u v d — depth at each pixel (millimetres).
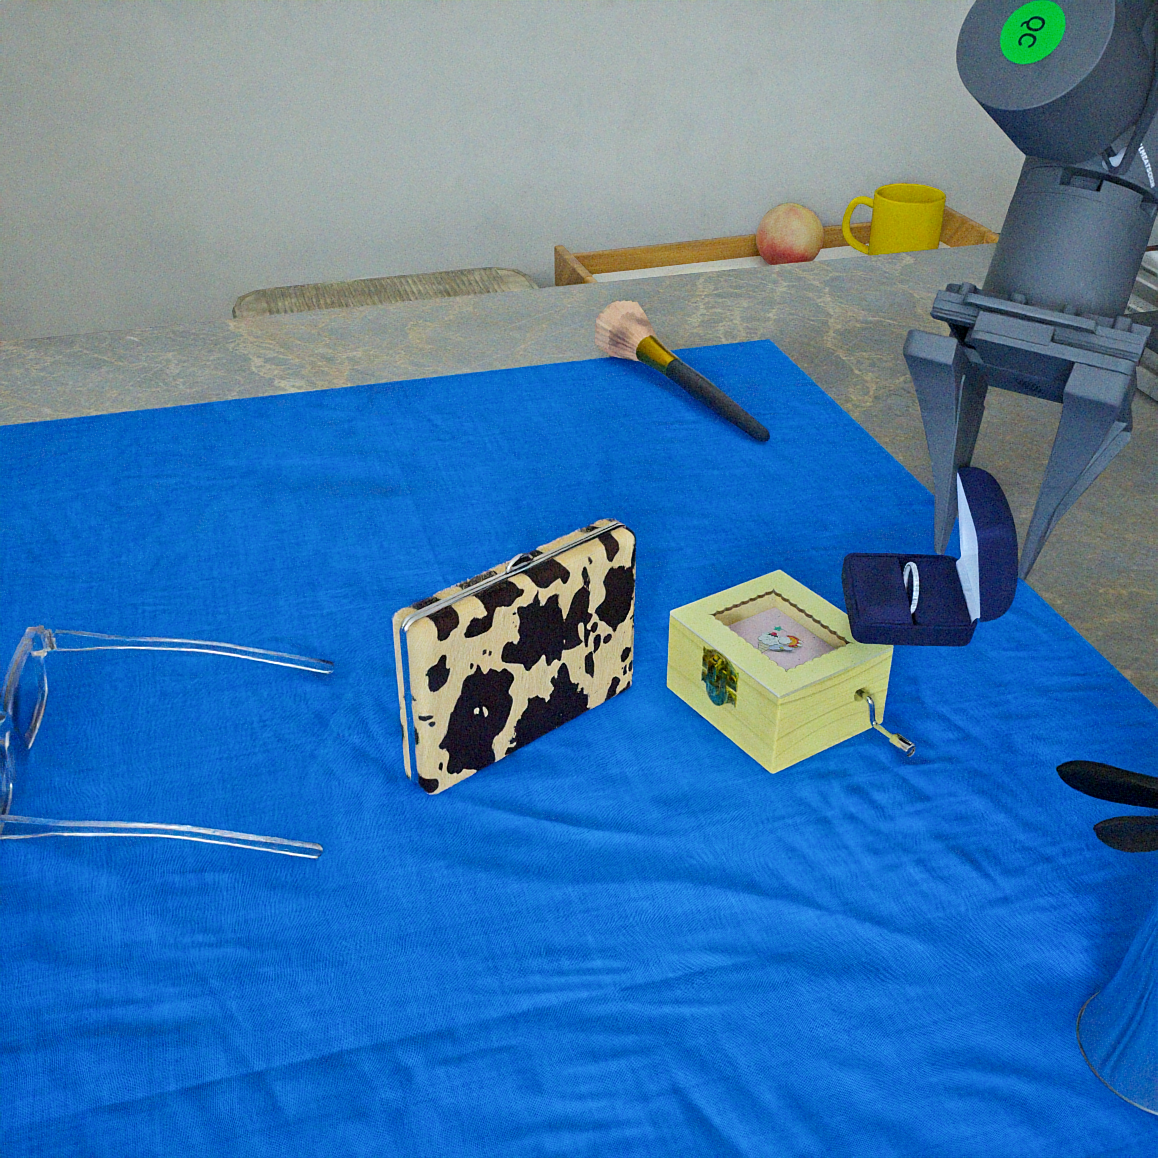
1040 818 597
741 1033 500
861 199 1657
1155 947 458
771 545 793
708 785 615
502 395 966
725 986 518
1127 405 542
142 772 622
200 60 1506
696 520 817
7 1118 469
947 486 595
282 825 592
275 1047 494
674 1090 479
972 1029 501
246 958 529
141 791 611
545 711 633
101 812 599
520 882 564
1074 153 522
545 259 1737
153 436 910
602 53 1625
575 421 931
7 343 1046
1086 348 522
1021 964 527
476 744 609
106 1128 466
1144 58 506
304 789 612
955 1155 457
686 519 818
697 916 548
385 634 715
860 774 622
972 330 572
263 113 1553
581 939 538
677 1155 457
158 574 765
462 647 578
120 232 1575
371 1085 480
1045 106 488
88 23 1457
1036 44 491
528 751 635
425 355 1028
